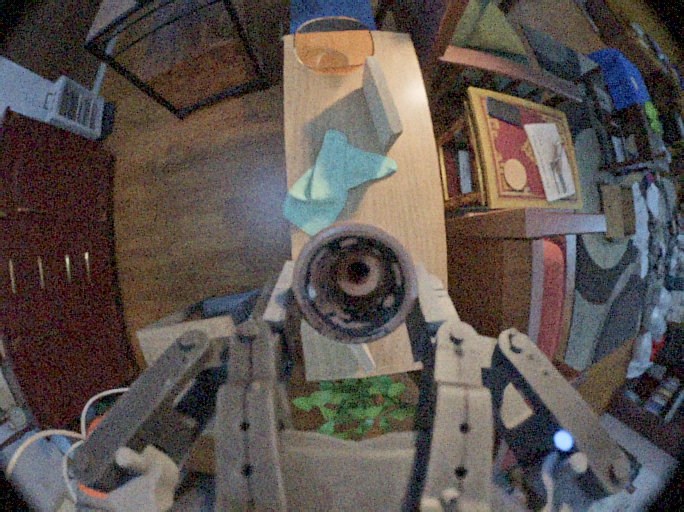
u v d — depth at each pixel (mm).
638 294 1243
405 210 487
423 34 538
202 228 1127
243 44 708
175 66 698
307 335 500
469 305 557
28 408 305
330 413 623
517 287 334
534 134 609
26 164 422
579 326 1223
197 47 677
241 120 1092
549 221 547
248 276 1149
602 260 1193
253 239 1137
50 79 535
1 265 328
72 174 726
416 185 484
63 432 159
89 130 878
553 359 801
